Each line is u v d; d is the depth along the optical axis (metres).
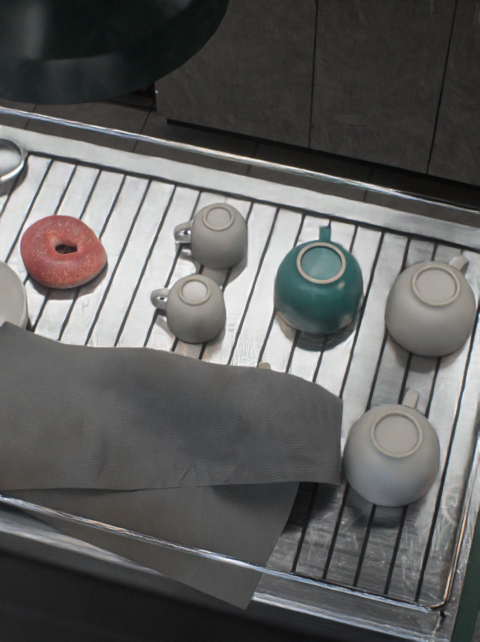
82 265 1.344
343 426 1.265
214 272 1.366
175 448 1.239
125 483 1.227
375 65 2.823
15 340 1.277
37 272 1.342
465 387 1.288
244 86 3.004
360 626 1.158
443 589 1.171
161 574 1.187
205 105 3.100
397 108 2.919
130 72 0.935
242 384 1.212
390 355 1.309
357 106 2.952
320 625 1.183
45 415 1.244
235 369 1.221
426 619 1.155
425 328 1.276
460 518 1.163
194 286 1.297
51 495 1.205
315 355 1.309
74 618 0.221
